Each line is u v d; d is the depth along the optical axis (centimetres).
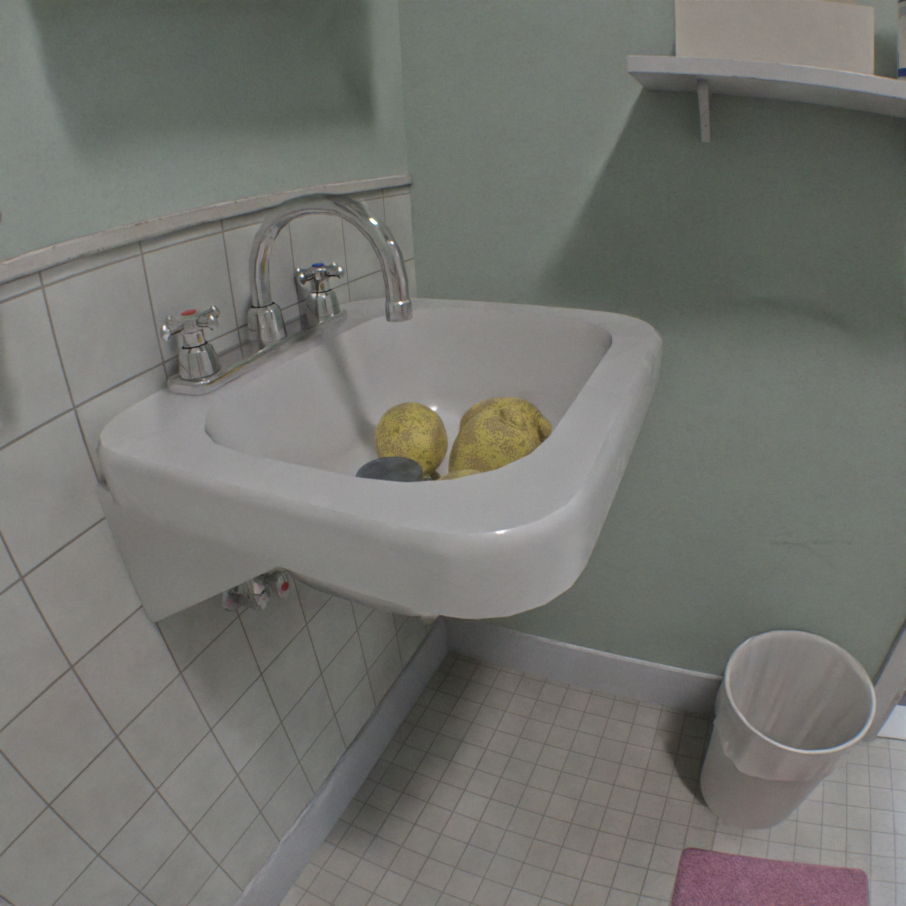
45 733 41.9
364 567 32.7
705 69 49.6
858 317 68.6
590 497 33.8
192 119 47.6
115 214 43.0
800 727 92.9
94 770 47.2
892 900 66.3
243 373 53.8
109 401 46.7
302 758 83.7
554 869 84.1
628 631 110.3
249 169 56.5
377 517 31.9
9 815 37.3
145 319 48.8
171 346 52.4
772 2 44.1
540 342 68.2
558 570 32.1
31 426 39.5
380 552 31.5
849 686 82.0
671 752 103.4
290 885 80.8
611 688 117.5
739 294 74.8
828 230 65.4
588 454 37.1
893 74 51.7
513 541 30.2
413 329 71.6
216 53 47.4
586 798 96.4
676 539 96.8
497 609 31.5
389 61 74.4
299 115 61.2
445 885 82.4
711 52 49.6
